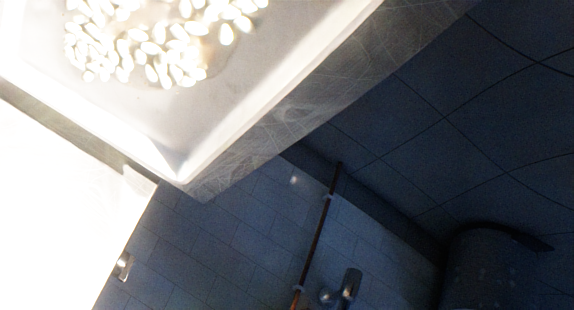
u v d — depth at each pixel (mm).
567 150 1232
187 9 427
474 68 1194
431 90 1332
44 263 630
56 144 699
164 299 1436
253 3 392
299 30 396
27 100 715
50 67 599
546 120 1193
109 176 699
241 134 479
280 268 1561
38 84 610
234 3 401
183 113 543
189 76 487
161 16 456
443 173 1521
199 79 484
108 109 605
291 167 1721
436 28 329
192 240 1528
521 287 1406
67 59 571
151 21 466
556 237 1455
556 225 1421
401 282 1651
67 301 619
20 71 612
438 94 1326
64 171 686
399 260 1684
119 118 607
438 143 1450
